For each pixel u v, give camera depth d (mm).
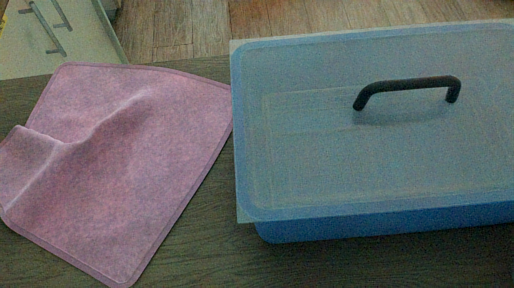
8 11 796
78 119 522
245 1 2005
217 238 431
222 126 509
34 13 903
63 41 1046
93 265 420
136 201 458
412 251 414
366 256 414
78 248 430
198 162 482
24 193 452
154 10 1998
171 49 1845
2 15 708
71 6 1120
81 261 423
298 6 1966
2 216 449
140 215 447
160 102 535
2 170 488
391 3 1947
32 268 422
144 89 547
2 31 768
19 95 556
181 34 1896
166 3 2024
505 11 1889
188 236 434
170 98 538
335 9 1941
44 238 439
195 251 425
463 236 420
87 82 560
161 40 1880
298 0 1990
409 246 417
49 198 459
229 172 474
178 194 460
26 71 846
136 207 454
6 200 466
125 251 427
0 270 422
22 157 497
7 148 505
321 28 1875
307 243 424
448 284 395
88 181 475
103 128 491
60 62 1016
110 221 446
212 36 1880
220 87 545
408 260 410
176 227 440
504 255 407
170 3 2022
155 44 1867
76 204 459
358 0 1969
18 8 835
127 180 473
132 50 1852
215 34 1886
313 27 1881
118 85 554
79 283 412
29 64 861
